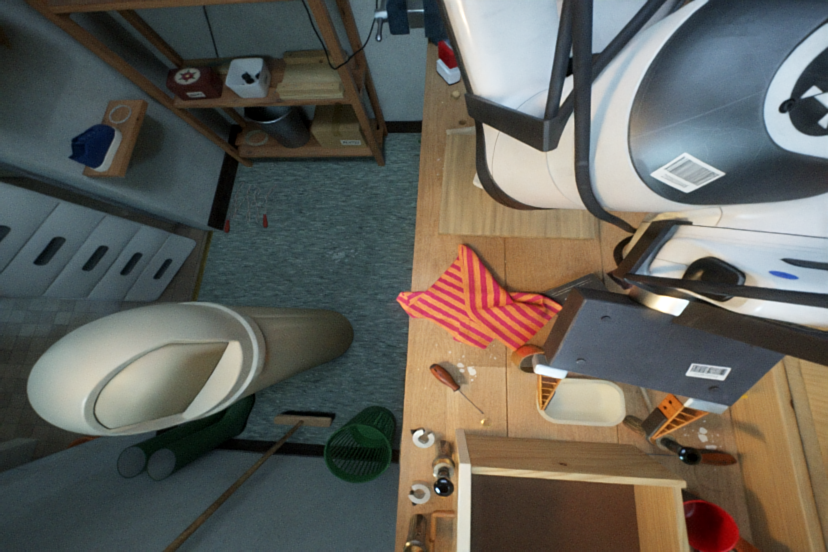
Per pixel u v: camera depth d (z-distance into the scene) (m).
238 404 1.278
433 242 0.572
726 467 0.450
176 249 1.458
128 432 0.494
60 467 0.943
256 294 1.472
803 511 0.372
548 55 0.159
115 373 0.451
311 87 1.079
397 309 1.404
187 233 1.584
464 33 0.149
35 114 0.855
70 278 1.115
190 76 1.096
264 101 1.136
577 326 0.192
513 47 0.152
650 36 0.087
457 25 0.148
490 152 0.187
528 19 0.145
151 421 0.530
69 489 0.943
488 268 0.551
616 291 0.525
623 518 0.436
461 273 0.550
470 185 0.577
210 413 0.615
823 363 0.092
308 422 1.229
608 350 0.194
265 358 0.677
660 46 0.081
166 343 0.500
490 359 0.512
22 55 0.825
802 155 0.081
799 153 0.081
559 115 0.110
